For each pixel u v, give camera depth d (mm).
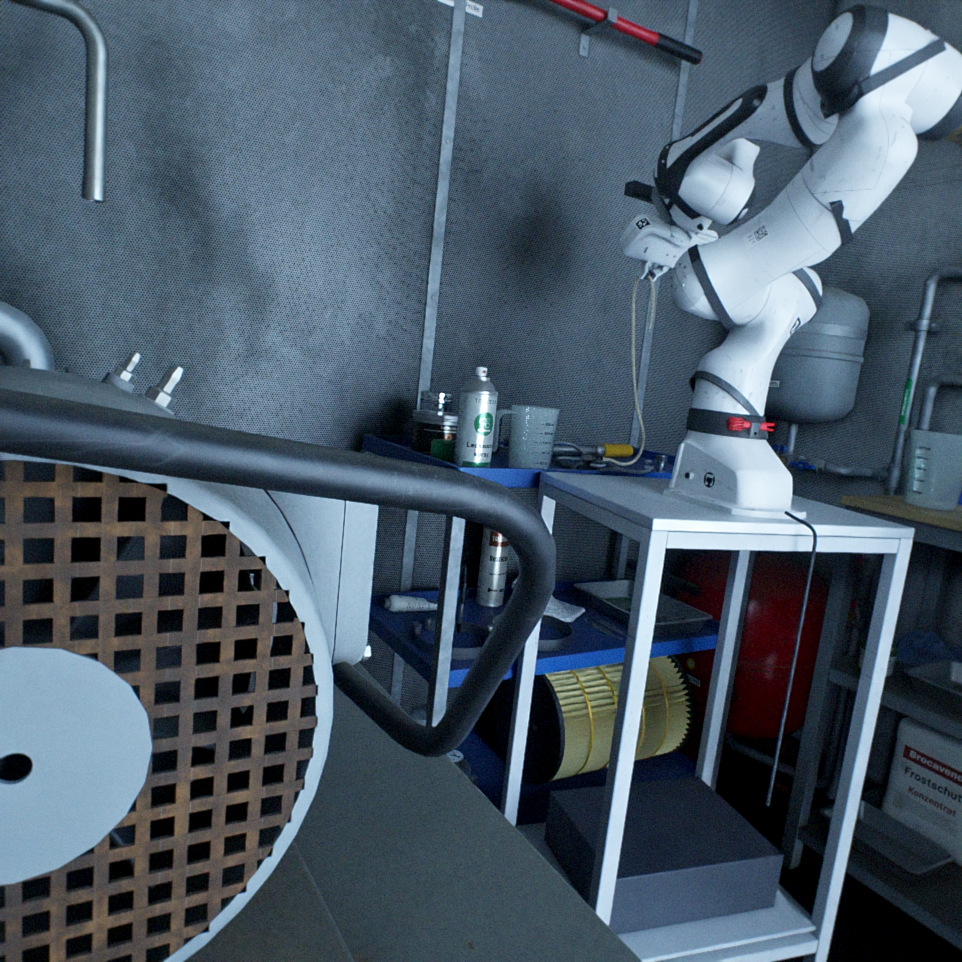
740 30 1962
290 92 1429
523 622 239
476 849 327
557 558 1984
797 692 1916
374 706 329
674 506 1079
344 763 384
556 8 1680
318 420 1581
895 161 911
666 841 1246
